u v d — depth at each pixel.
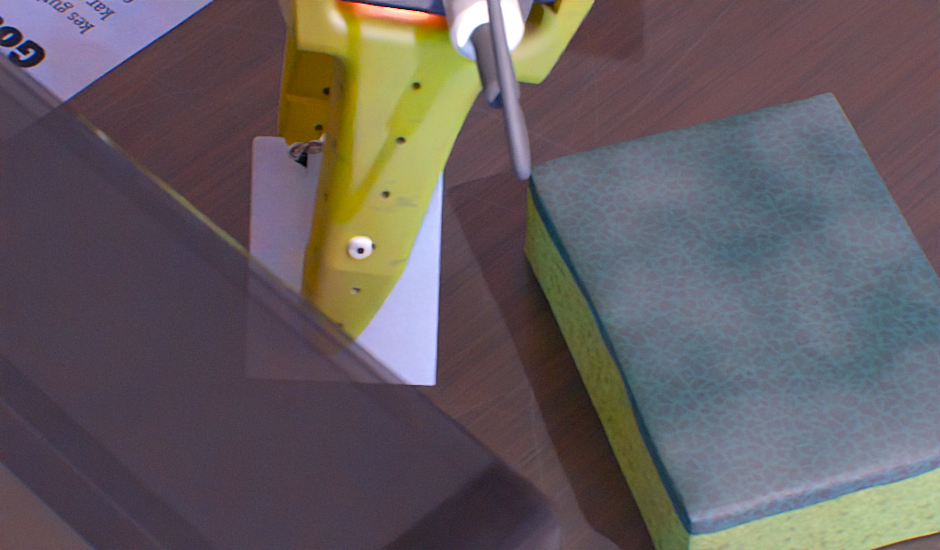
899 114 0.512
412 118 0.429
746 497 0.427
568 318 0.473
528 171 0.386
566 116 0.512
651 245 0.460
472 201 0.498
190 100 0.515
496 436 0.464
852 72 0.519
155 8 0.531
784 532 0.435
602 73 0.519
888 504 0.438
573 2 0.422
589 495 0.456
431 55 0.423
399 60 0.422
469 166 0.504
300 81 0.479
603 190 0.468
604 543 0.450
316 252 0.444
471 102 0.430
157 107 0.514
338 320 0.453
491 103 0.400
